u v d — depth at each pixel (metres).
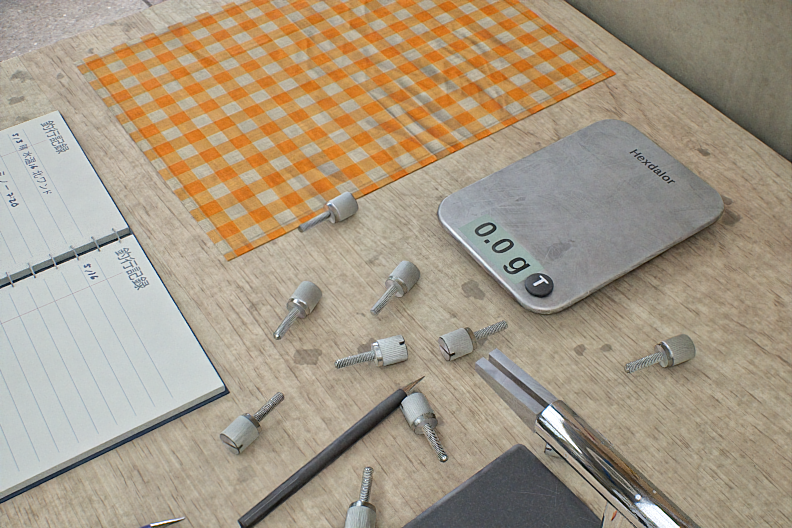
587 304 0.666
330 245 0.705
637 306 0.664
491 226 0.688
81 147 0.774
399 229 0.713
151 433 0.606
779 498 0.571
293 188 0.741
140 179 0.752
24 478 0.579
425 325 0.657
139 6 2.189
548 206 0.700
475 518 0.551
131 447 0.600
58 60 0.848
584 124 0.784
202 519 0.569
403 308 0.666
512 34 0.860
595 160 0.730
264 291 0.678
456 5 0.889
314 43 0.856
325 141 0.774
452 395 0.621
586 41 0.853
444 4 0.890
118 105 0.807
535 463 0.573
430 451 0.595
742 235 0.704
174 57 0.847
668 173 0.720
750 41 0.743
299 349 0.646
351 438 0.593
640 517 0.395
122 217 0.716
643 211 0.696
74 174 0.745
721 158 0.756
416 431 0.596
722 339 0.645
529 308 0.645
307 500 0.575
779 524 0.561
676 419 0.607
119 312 0.659
